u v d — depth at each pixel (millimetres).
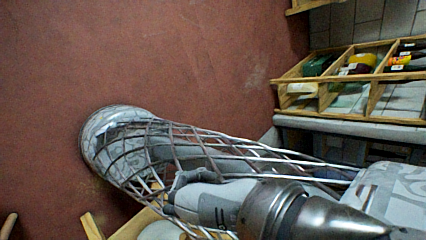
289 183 126
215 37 1281
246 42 1498
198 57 1224
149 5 956
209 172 218
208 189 160
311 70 1971
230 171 541
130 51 943
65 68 789
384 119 1385
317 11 2000
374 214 247
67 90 810
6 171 738
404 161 2331
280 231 112
